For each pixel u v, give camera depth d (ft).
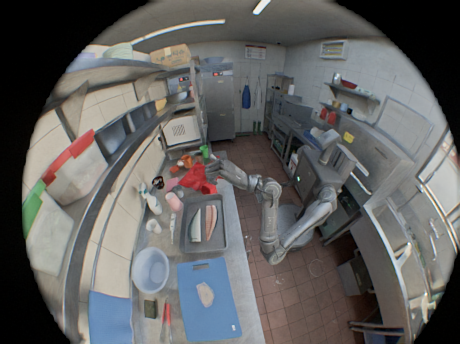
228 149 9.319
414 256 1.471
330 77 3.683
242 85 7.912
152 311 1.302
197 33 2.995
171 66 1.881
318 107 5.486
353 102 3.261
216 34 3.495
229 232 2.302
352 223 3.115
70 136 0.536
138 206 2.202
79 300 0.425
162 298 1.510
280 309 3.404
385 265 1.773
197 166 3.449
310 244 4.864
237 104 9.240
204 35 3.406
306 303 3.438
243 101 9.004
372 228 2.294
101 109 0.945
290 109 6.221
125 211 1.770
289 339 2.666
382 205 2.686
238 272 1.870
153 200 2.277
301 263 4.402
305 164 2.666
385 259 1.787
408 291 1.303
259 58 6.075
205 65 4.787
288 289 3.832
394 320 0.907
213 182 1.410
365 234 2.560
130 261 1.625
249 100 9.040
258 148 9.435
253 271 4.301
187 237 2.215
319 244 4.835
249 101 9.114
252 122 10.857
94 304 0.343
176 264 1.898
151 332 1.099
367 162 2.240
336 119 4.614
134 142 1.093
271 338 2.757
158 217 2.463
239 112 9.875
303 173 2.800
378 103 2.140
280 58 6.069
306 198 2.700
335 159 2.359
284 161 7.280
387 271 1.672
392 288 1.377
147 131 1.359
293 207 5.007
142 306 1.351
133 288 1.401
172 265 1.880
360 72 2.118
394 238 2.365
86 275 0.679
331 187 2.092
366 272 3.068
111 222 1.380
